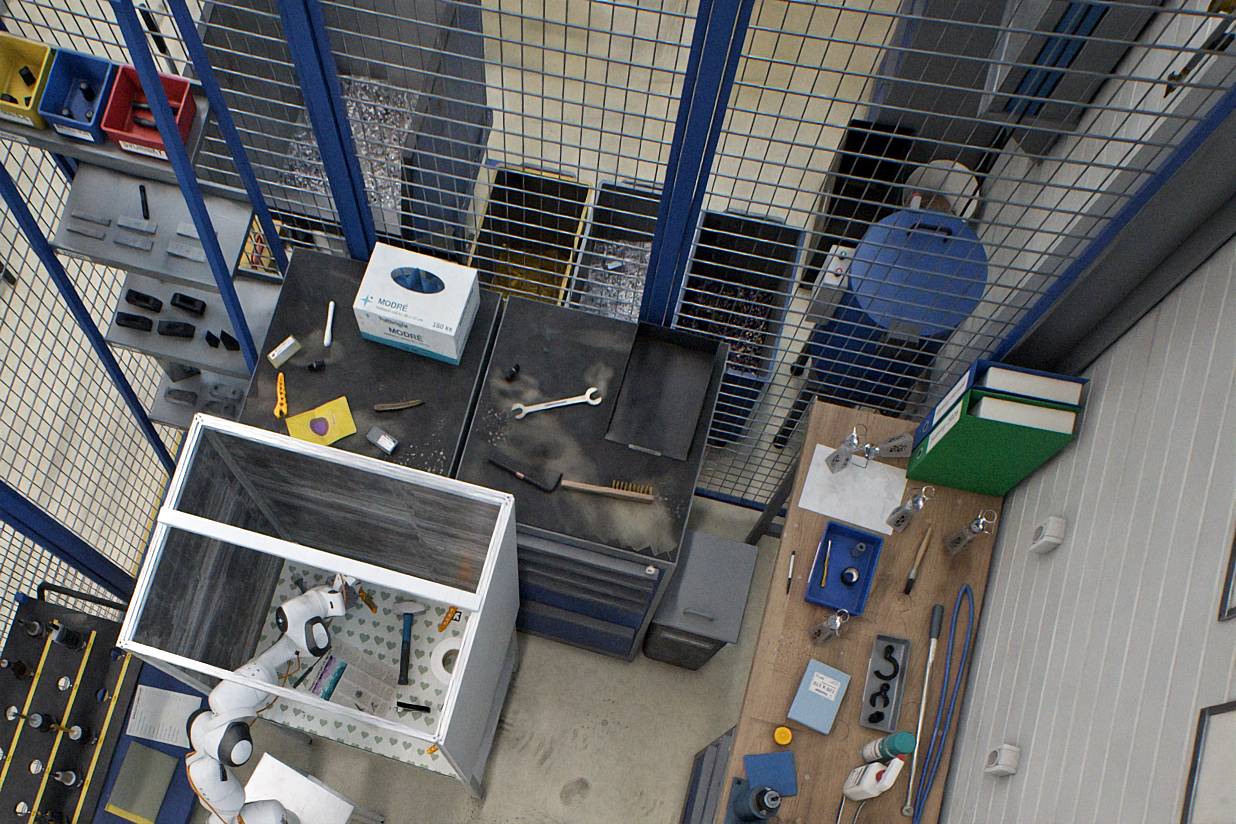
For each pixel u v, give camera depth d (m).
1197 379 1.641
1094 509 1.853
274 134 3.063
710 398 2.236
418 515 2.057
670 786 3.105
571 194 2.937
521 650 3.225
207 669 1.791
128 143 1.939
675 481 2.210
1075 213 1.670
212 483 2.027
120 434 3.497
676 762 3.116
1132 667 1.585
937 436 2.136
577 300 3.024
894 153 3.224
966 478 2.230
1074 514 1.927
